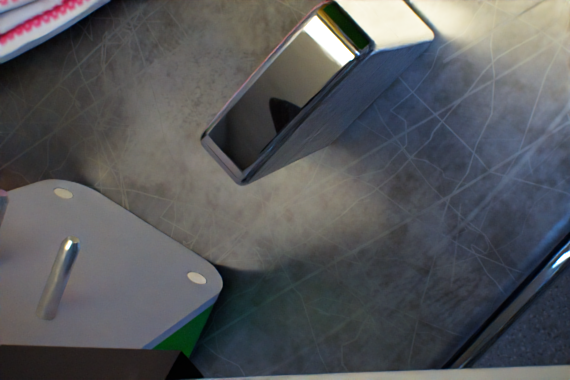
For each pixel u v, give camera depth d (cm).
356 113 19.6
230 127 15.7
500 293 20.3
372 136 20.7
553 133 19.1
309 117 15.3
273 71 15.1
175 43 22.1
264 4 21.0
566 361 111.1
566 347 110.7
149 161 23.1
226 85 21.8
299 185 21.6
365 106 19.8
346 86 15.6
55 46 23.5
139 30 22.4
